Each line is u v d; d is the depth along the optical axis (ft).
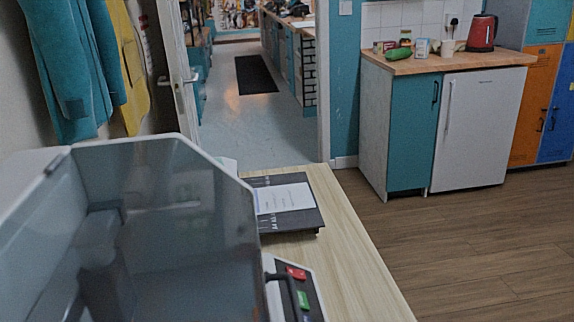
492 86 7.269
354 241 2.459
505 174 8.930
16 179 1.299
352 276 2.173
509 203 7.830
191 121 6.214
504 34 7.973
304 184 2.940
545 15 7.343
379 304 1.977
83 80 2.523
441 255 6.531
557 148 8.731
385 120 7.533
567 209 7.511
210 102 15.892
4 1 2.367
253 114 14.108
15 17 2.471
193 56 18.436
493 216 7.457
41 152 1.510
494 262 6.294
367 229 7.330
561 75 7.947
